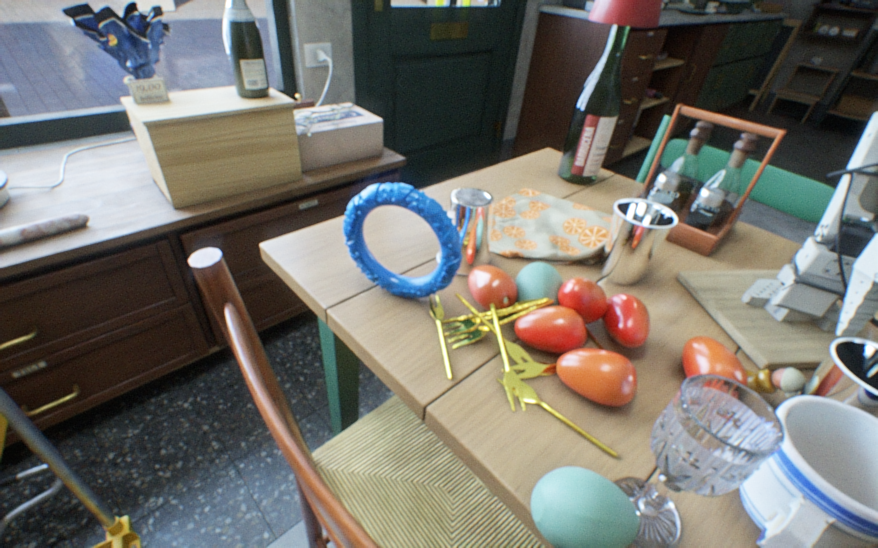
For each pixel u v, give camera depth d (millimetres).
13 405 602
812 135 4063
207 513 1020
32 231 903
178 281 1110
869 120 3953
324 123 1310
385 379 452
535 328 454
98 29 1085
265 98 1117
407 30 1924
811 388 383
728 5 3250
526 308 483
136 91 993
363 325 488
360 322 492
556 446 384
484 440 383
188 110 997
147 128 937
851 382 345
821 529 275
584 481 298
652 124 3154
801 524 277
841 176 3220
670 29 2849
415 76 2088
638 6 649
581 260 624
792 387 401
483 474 371
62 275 923
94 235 948
